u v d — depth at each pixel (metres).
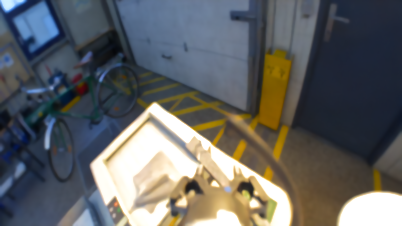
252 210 0.168
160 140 0.568
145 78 2.971
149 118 0.647
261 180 0.564
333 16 0.835
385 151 0.917
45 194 1.512
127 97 2.623
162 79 2.803
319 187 1.123
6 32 1.793
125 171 0.500
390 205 0.076
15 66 2.075
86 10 3.100
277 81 1.299
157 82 2.766
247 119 1.809
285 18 1.101
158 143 0.560
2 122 1.274
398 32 0.595
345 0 0.765
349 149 1.226
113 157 0.550
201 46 1.815
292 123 1.562
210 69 1.920
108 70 1.812
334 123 1.245
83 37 3.241
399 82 0.695
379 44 0.716
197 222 0.116
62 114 1.470
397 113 0.773
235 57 1.568
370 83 0.865
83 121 2.437
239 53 1.508
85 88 3.155
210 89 2.126
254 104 1.668
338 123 1.213
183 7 1.666
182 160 0.495
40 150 2.136
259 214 0.173
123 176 0.487
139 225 0.375
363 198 0.101
